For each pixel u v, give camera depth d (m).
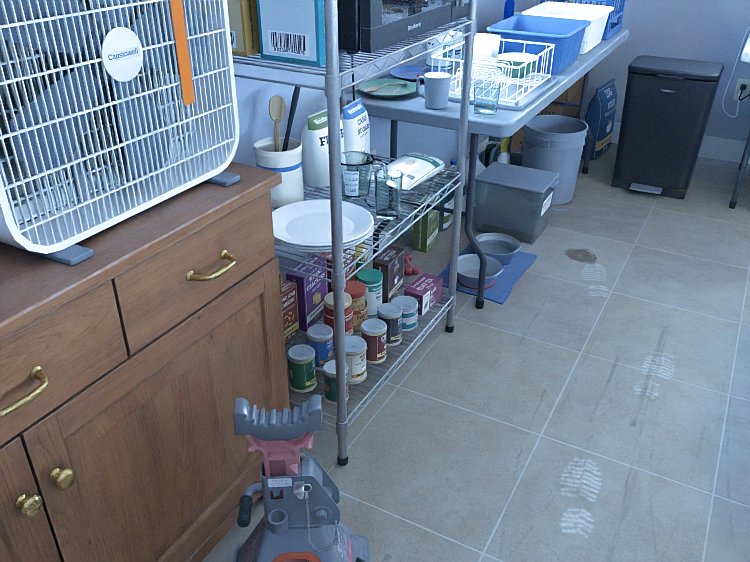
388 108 2.245
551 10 3.229
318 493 1.334
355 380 1.930
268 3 1.415
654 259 2.916
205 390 1.405
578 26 2.810
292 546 1.377
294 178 1.863
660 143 3.393
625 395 2.140
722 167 3.869
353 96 2.246
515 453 1.918
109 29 1.080
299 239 1.676
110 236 1.164
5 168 1.108
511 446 1.942
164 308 1.235
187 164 1.395
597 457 1.908
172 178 1.329
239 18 1.465
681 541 1.668
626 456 1.912
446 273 2.791
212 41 1.288
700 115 3.253
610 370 2.249
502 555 1.627
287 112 2.151
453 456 1.906
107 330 1.127
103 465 1.197
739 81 3.765
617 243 3.043
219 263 1.343
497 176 3.013
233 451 1.554
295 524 1.371
